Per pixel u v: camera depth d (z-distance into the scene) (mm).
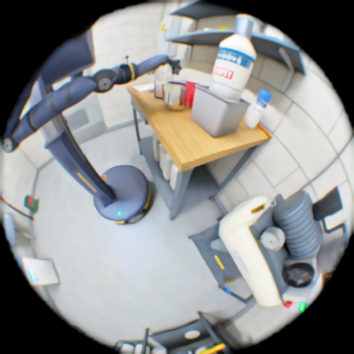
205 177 1023
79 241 739
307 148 253
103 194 644
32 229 497
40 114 72
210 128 303
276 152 433
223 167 890
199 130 328
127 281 655
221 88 213
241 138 346
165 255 845
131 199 814
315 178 237
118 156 1342
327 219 161
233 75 168
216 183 1003
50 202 833
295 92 181
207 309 545
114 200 777
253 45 136
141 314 461
